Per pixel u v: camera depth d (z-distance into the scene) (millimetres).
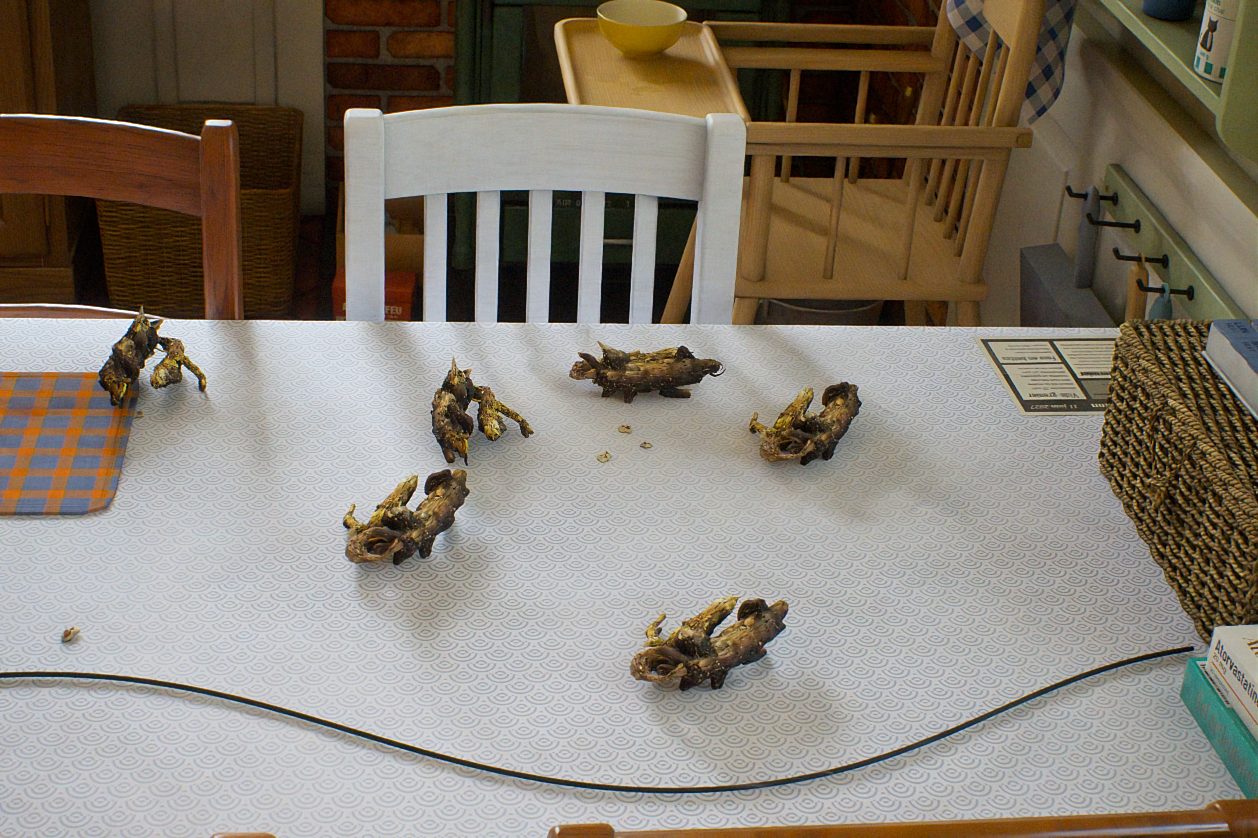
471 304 3478
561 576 1424
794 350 1758
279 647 1329
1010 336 1807
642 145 1788
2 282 3406
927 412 1674
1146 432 1503
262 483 1511
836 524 1508
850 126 2257
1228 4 1751
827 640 1374
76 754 1220
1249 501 1319
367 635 1347
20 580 1380
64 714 1254
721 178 1781
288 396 1633
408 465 1547
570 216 3372
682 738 1269
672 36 2431
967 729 1295
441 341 1733
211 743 1237
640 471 1560
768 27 2567
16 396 1600
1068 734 1297
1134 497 1528
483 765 1227
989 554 1484
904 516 1524
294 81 3762
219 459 1538
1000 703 1322
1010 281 2798
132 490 1491
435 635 1352
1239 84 1714
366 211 1752
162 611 1358
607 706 1294
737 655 1313
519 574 1423
